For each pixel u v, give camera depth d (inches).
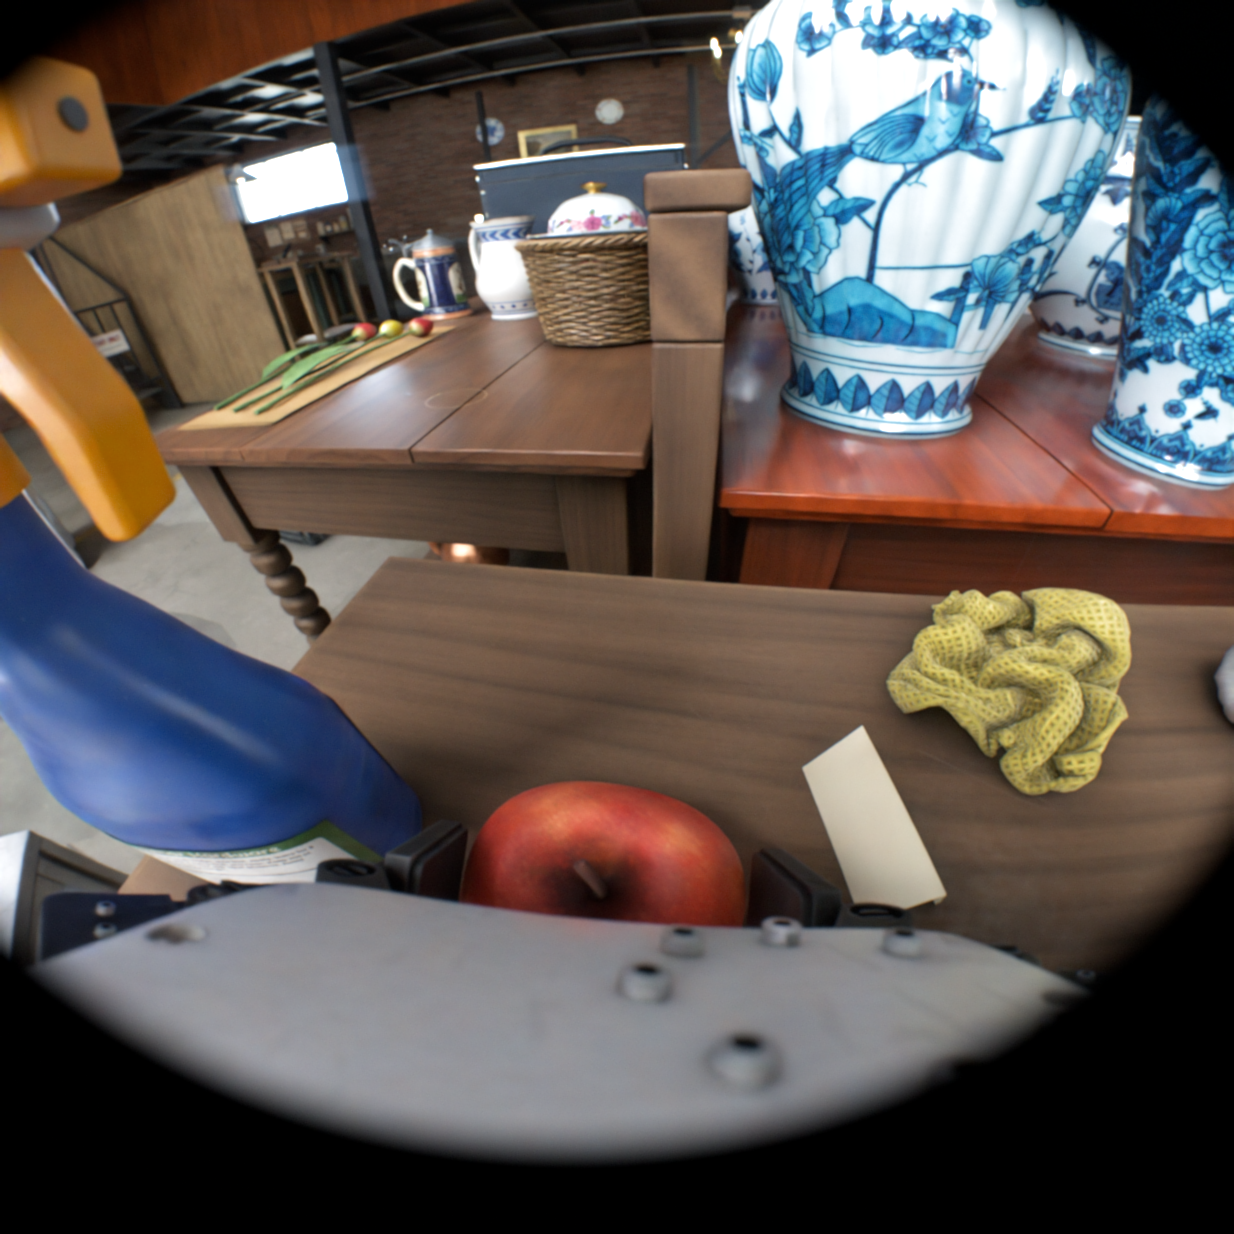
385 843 5.11
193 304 111.78
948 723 6.80
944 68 6.76
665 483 11.90
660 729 7.40
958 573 14.12
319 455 16.93
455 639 9.44
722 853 4.10
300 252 186.13
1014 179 7.93
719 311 9.08
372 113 156.21
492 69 125.65
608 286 22.91
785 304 14.18
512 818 4.39
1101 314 18.97
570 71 137.31
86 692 2.90
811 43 7.82
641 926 2.16
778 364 21.00
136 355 126.72
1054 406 15.51
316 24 82.14
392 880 3.24
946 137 7.71
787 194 10.94
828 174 9.72
